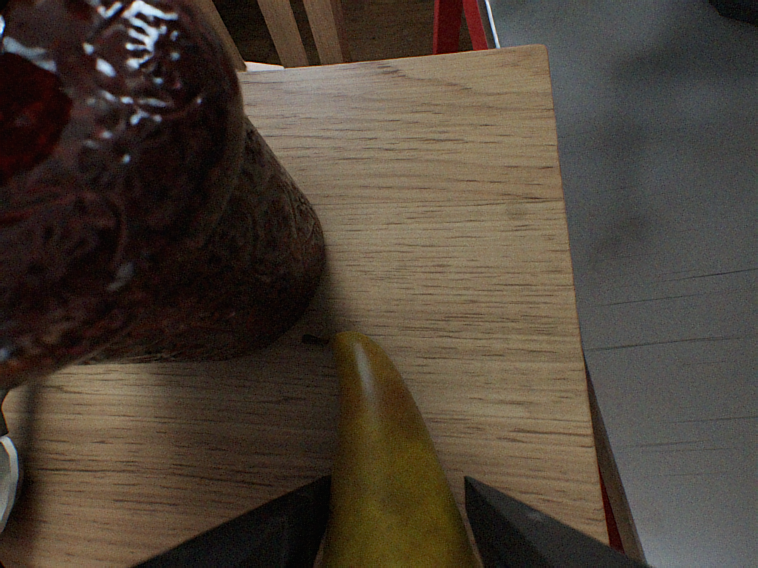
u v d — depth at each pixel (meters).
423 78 0.154
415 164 0.142
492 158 0.138
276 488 0.114
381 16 1.183
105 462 0.125
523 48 0.151
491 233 0.129
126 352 0.074
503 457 0.108
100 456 0.126
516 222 0.129
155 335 0.073
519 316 0.119
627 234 0.169
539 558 0.051
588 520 0.100
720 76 0.186
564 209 0.128
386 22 1.173
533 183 0.132
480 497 0.077
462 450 0.110
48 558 0.119
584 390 0.110
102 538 0.118
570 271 0.121
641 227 0.170
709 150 0.176
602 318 0.160
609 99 0.192
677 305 0.157
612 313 0.160
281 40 0.400
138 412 0.129
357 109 0.154
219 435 0.122
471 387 0.115
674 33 0.197
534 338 0.116
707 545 0.133
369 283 0.130
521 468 0.106
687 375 0.149
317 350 0.126
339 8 0.362
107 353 0.070
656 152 0.179
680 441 0.143
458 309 0.123
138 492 0.121
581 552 0.051
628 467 0.143
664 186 0.174
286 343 0.128
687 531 0.135
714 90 0.184
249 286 0.088
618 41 0.201
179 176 0.051
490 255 0.127
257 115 0.162
